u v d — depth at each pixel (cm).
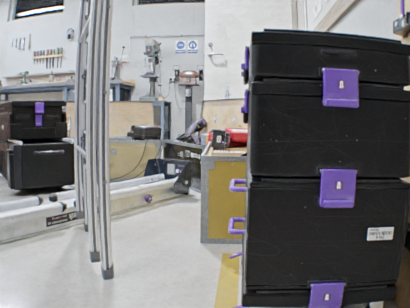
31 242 118.4
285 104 62.6
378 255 63.2
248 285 66.1
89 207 92.1
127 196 163.4
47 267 98.8
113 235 132.2
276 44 61.9
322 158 62.7
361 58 60.6
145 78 593.2
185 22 579.5
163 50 586.7
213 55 384.6
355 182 61.1
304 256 64.5
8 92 609.9
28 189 207.8
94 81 89.9
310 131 62.6
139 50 590.2
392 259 63.0
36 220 127.7
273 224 64.5
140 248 119.9
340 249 63.8
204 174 124.2
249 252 65.3
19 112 203.1
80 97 130.8
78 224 143.4
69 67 600.3
